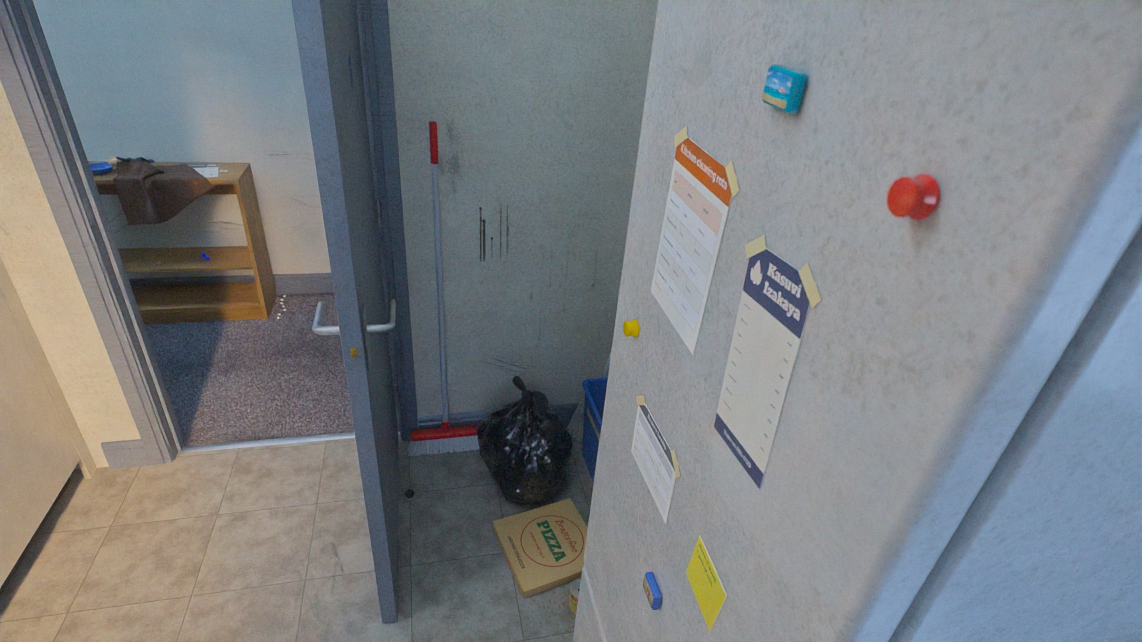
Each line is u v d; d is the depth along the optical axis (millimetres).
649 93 783
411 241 2111
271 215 3279
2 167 1722
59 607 1831
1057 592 505
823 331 468
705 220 648
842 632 470
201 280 3365
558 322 2429
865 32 407
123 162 2783
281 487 2293
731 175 588
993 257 326
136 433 2265
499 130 1979
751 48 544
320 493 2284
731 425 618
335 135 1095
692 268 686
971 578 456
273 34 2846
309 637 1814
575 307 2409
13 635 1750
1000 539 434
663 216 761
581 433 2583
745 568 609
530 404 2206
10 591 1862
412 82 1845
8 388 1842
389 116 1865
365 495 1568
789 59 491
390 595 1798
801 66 476
